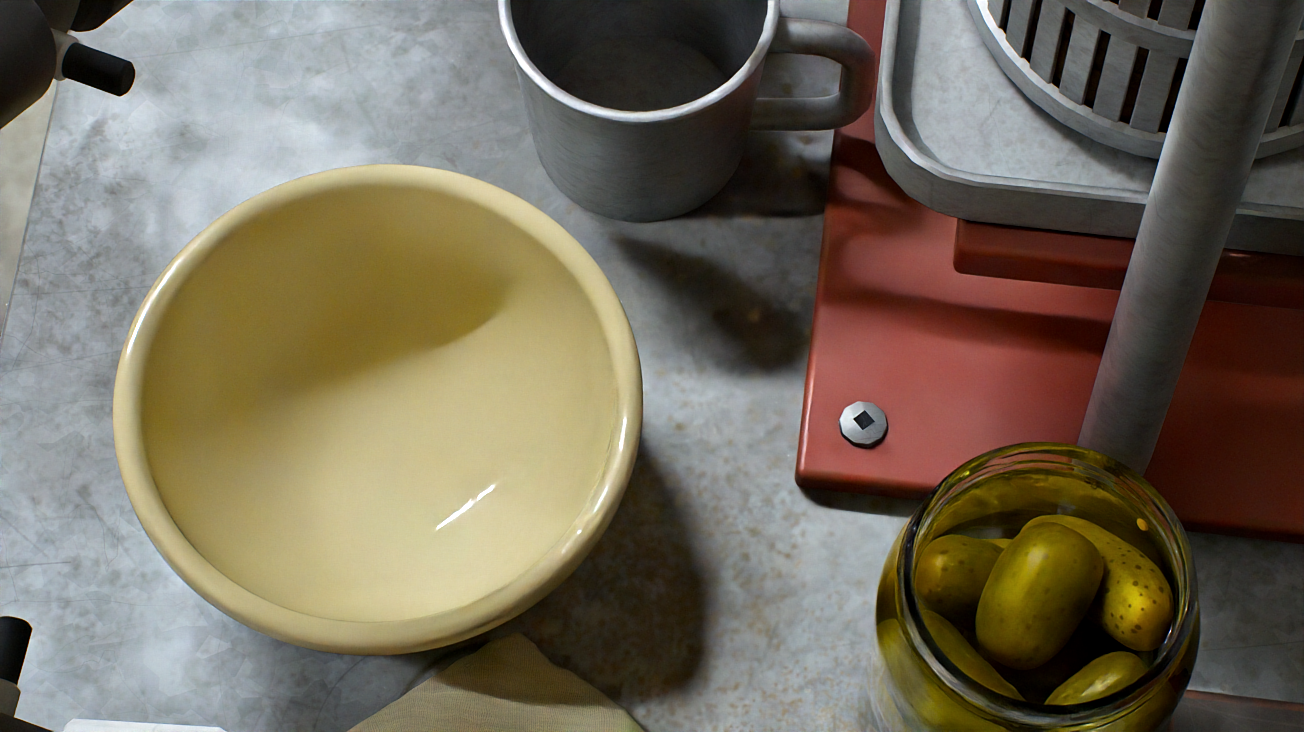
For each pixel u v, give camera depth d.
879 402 1.091
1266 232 0.972
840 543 1.083
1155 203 0.919
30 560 1.081
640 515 1.087
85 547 1.083
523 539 1.056
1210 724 1.046
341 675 1.065
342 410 1.088
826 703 1.061
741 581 1.078
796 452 1.096
